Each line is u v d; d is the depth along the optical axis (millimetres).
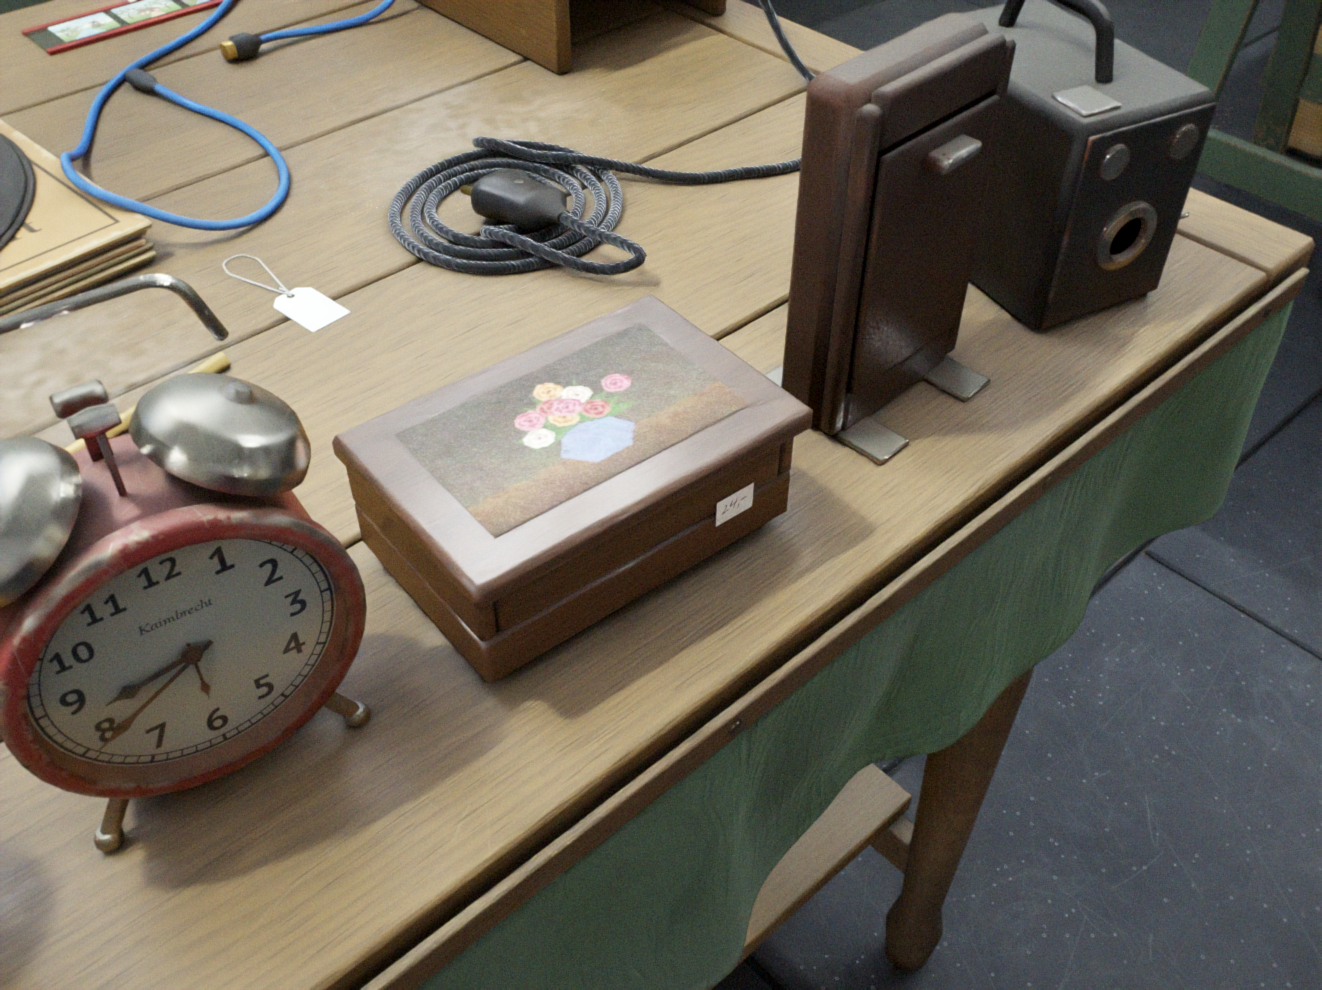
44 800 407
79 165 710
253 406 350
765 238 657
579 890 444
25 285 596
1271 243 655
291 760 419
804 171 469
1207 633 1457
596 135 738
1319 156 2260
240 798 408
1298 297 1958
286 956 369
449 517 413
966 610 553
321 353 583
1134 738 1349
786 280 628
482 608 405
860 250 473
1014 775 1314
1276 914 1201
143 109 761
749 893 542
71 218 628
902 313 518
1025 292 588
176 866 390
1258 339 650
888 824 1067
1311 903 1210
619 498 420
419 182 691
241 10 869
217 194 687
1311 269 2016
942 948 1174
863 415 544
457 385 464
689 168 710
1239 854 1248
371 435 443
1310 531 1581
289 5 876
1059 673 1413
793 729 509
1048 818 1277
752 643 456
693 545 464
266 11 868
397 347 586
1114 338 593
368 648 454
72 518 323
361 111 760
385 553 462
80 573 323
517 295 618
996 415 552
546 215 638
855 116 444
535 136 737
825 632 480
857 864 1238
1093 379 570
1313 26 1987
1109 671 1415
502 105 766
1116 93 548
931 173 478
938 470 525
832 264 486
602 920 472
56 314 306
